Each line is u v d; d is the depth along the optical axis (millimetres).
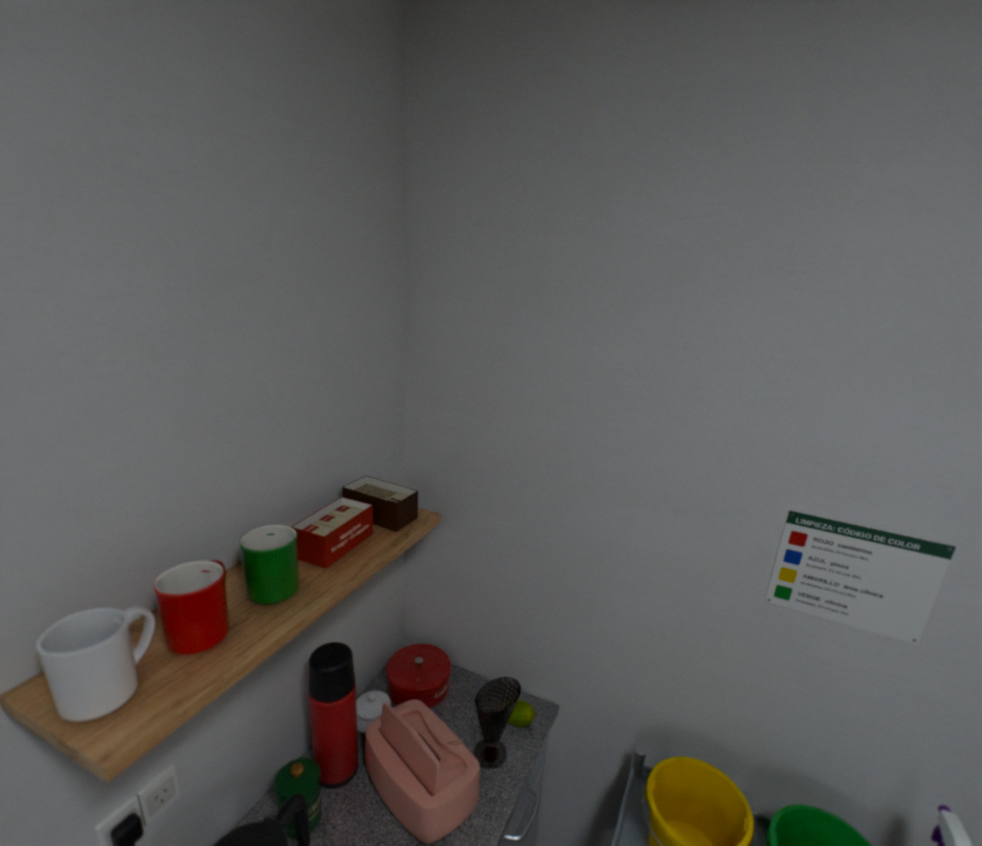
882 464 879
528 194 1000
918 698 955
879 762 1017
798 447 925
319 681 977
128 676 605
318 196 898
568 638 1242
